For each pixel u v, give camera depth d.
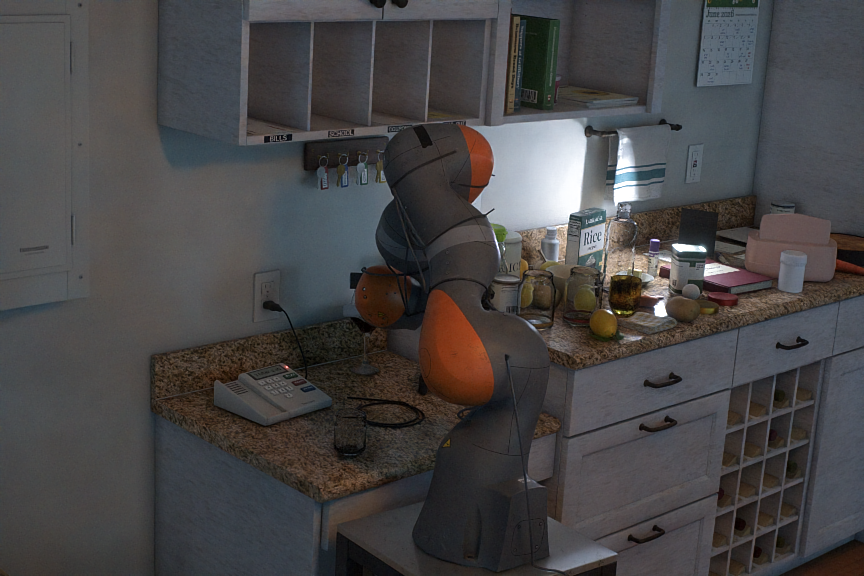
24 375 2.909
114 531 3.154
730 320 3.481
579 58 3.779
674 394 3.410
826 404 3.930
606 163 4.027
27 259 2.736
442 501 2.583
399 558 2.569
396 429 3.035
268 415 3.029
